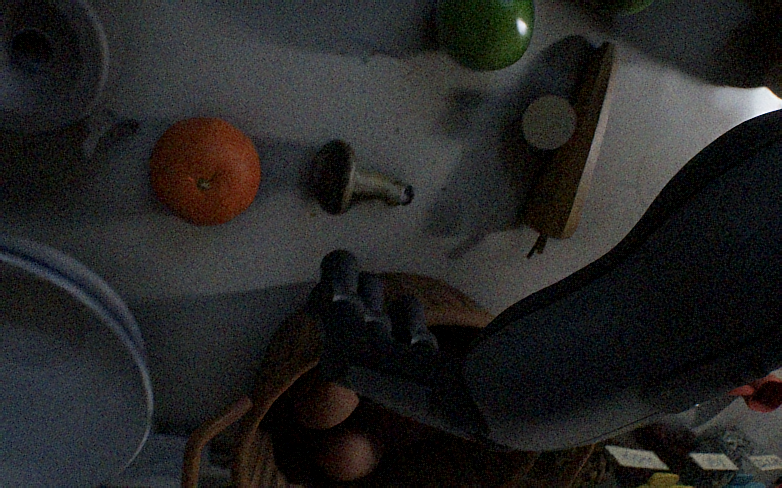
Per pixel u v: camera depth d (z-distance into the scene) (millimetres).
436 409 114
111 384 258
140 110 222
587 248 336
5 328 242
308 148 253
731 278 75
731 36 291
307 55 232
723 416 506
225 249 265
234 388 308
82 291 189
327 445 301
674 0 270
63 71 172
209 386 302
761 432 561
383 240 289
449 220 295
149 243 252
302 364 222
